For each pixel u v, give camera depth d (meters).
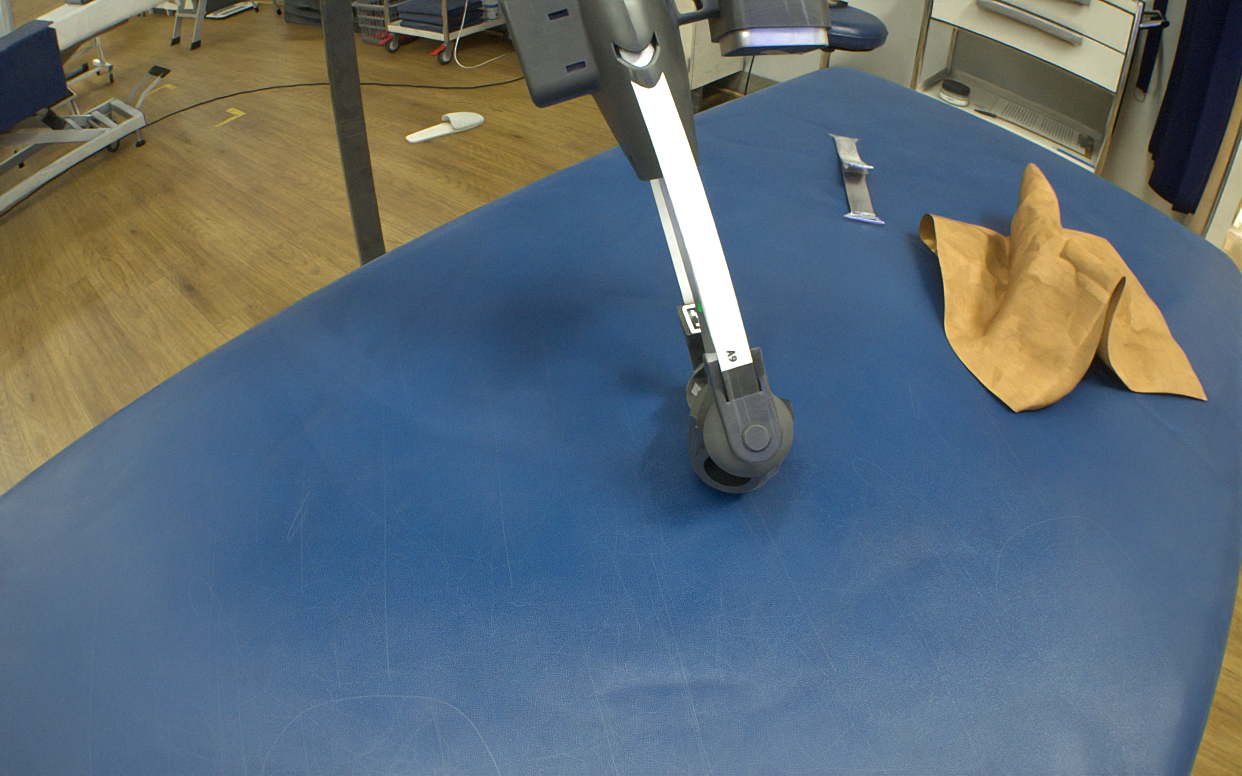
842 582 0.327
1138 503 0.355
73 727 0.240
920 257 0.531
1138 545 0.333
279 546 0.331
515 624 0.310
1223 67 0.954
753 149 0.655
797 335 0.455
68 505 0.336
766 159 0.640
